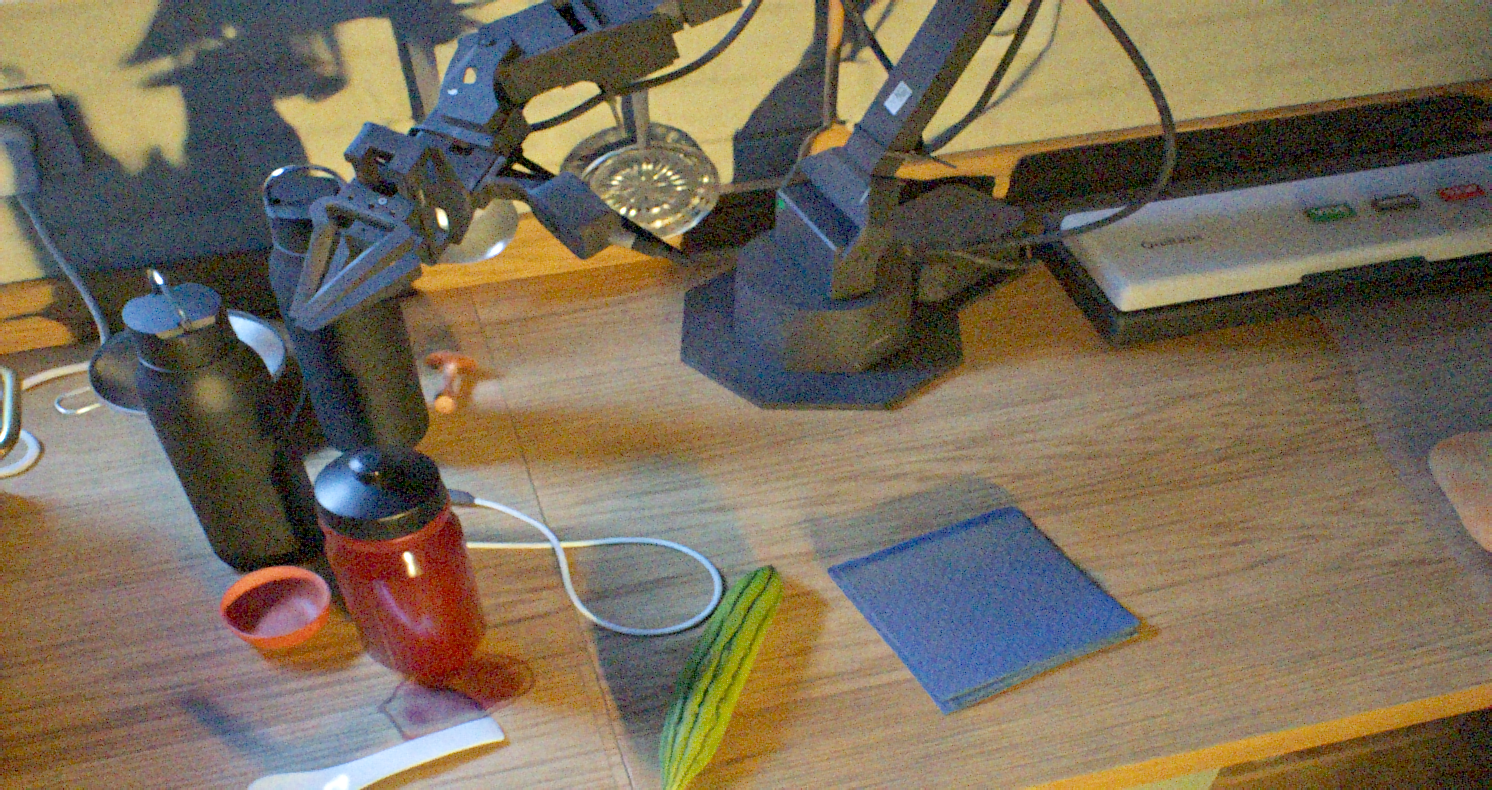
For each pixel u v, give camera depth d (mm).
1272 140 1378
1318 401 1171
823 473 1109
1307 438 1140
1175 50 1283
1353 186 1253
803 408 1157
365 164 821
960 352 1198
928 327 1220
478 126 873
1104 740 939
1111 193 1377
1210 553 1054
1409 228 1209
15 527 1064
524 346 1213
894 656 986
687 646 991
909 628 994
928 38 1044
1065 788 928
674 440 1134
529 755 928
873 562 1032
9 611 1008
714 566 1042
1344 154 1418
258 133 1119
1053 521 1075
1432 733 1386
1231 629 1004
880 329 1159
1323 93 1368
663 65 955
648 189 1220
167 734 937
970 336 1226
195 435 905
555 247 1260
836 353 1162
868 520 1075
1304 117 1365
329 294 841
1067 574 1032
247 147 1126
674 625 1004
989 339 1223
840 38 1141
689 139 1226
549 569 1039
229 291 1209
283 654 984
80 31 1021
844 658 984
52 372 1174
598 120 1188
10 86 1039
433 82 1069
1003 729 944
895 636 989
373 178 844
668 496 1091
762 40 1167
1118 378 1189
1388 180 1259
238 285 1207
